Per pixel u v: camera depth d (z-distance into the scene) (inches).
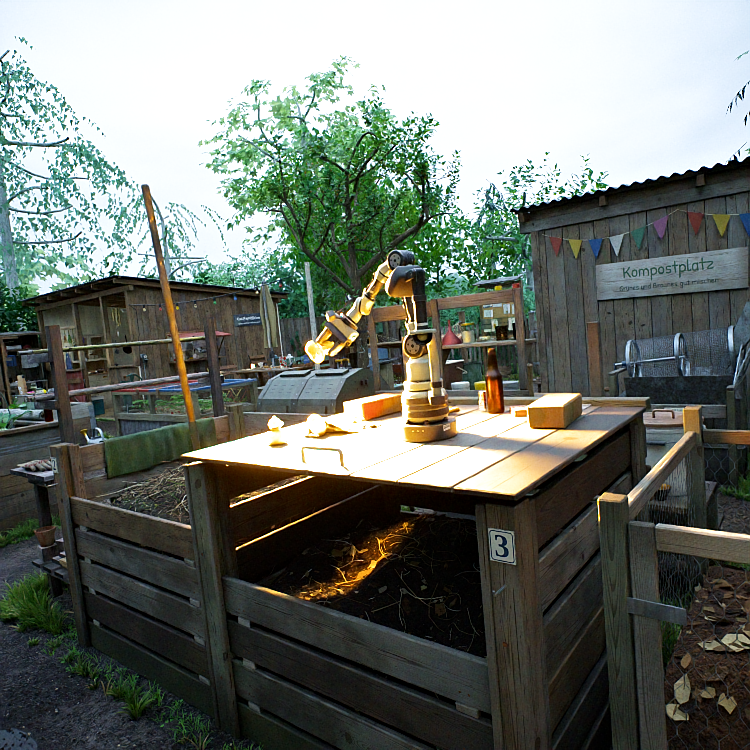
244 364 483.09
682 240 175.19
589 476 60.79
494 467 50.85
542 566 50.48
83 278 776.51
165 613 82.20
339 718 61.43
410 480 49.26
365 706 58.66
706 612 55.07
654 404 155.13
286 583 75.48
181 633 80.96
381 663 56.45
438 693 52.39
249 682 71.16
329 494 90.00
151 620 85.69
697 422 64.77
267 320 410.11
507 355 476.29
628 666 41.03
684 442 60.19
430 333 51.76
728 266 167.97
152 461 110.93
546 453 54.13
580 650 57.59
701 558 66.31
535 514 47.27
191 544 75.48
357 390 136.03
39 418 182.84
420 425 64.80
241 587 69.65
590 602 60.25
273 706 68.64
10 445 167.81
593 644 60.74
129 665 91.61
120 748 73.65
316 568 77.31
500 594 46.01
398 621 65.57
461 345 111.07
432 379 59.28
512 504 45.00
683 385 153.81
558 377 205.00
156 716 79.42
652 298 182.48
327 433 76.00
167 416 227.69
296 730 67.12
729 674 44.79
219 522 72.60
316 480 87.79
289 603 64.25
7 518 166.83
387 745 57.39
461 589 67.18
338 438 71.79
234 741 72.90
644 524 39.36
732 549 36.08
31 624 108.45
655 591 39.37
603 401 76.90
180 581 78.45
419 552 75.05
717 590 58.91
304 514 88.55
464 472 50.10
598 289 191.78
